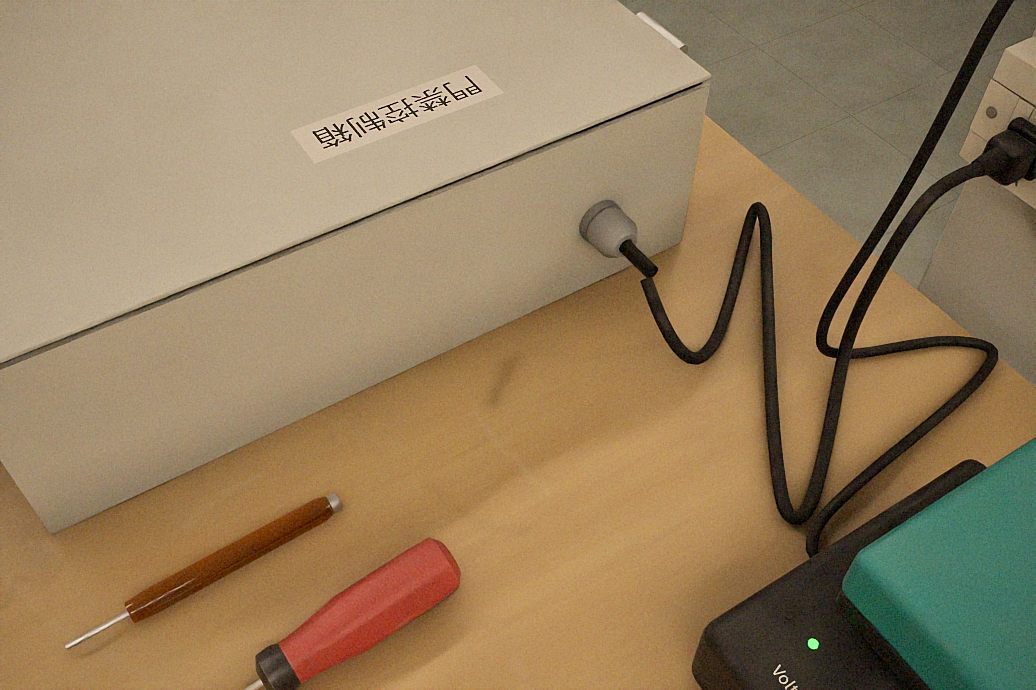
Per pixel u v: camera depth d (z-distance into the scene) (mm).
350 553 501
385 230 491
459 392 567
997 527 389
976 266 640
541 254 572
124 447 493
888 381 573
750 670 413
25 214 475
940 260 664
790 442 546
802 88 2193
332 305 506
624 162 558
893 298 615
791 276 626
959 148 2063
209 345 478
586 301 612
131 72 548
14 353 420
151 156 502
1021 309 623
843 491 514
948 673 362
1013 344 640
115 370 457
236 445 538
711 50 2284
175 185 488
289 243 463
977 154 558
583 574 494
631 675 462
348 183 489
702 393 567
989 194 608
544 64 553
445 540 506
